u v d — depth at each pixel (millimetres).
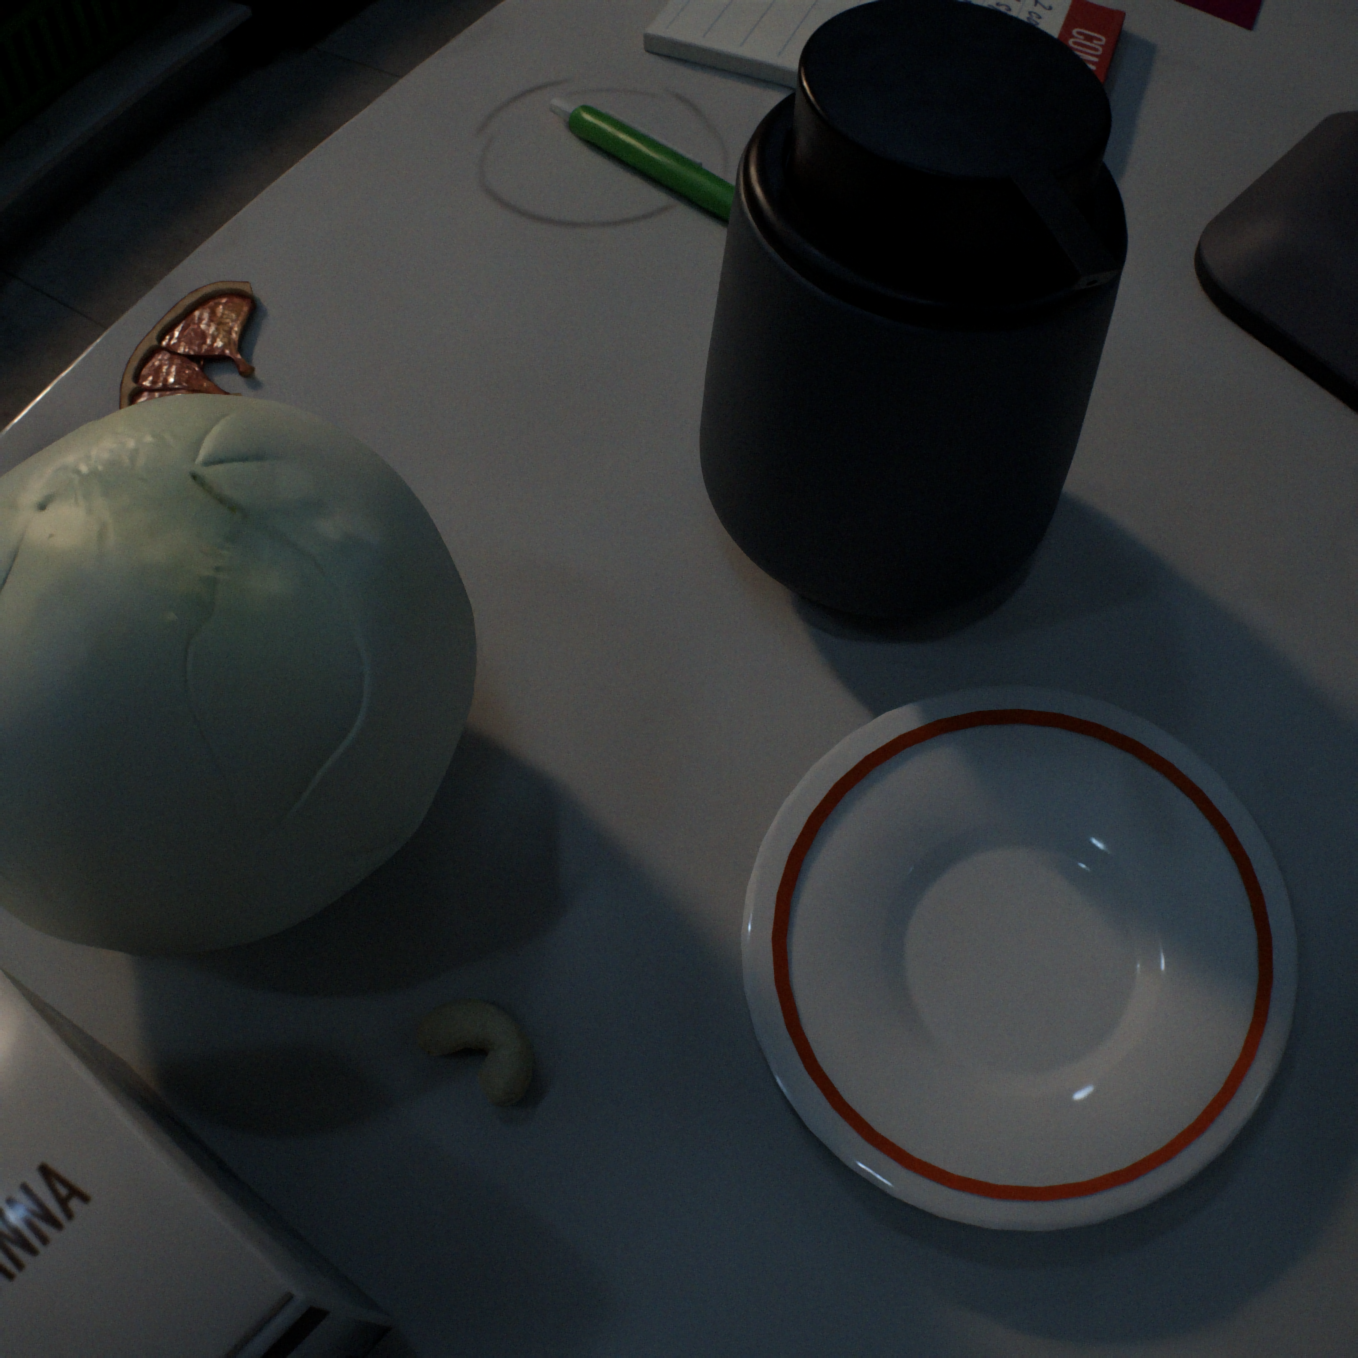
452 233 393
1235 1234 240
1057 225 206
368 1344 226
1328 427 353
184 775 210
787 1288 239
